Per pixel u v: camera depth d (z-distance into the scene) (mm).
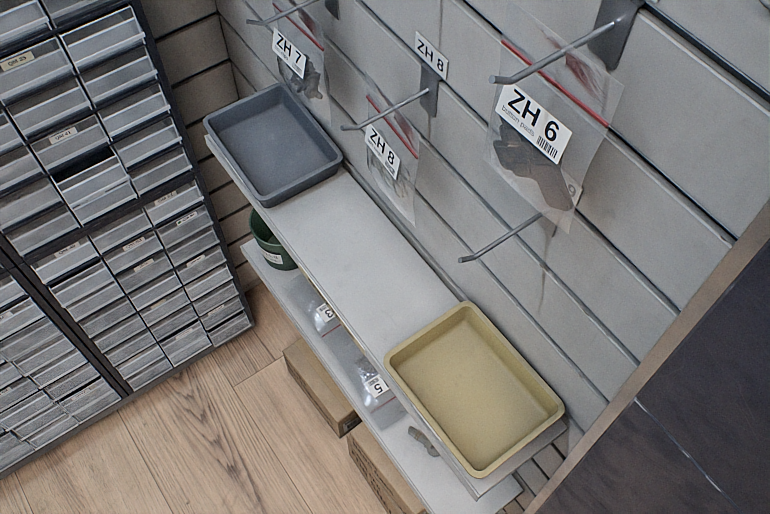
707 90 412
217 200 1490
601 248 584
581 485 519
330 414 1540
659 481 415
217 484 1580
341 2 753
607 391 701
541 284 702
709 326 305
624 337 624
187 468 1598
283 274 1262
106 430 1641
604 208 552
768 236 427
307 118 1006
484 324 844
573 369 739
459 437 806
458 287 899
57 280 1147
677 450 380
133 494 1569
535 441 807
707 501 381
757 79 381
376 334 874
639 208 517
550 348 758
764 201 419
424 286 908
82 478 1586
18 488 1575
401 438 1113
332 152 983
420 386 837
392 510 1437
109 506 1556
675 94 434
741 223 442
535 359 805
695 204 483
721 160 430
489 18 551
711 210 458
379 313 889
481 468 788
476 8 561
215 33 1174
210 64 1215
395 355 826
